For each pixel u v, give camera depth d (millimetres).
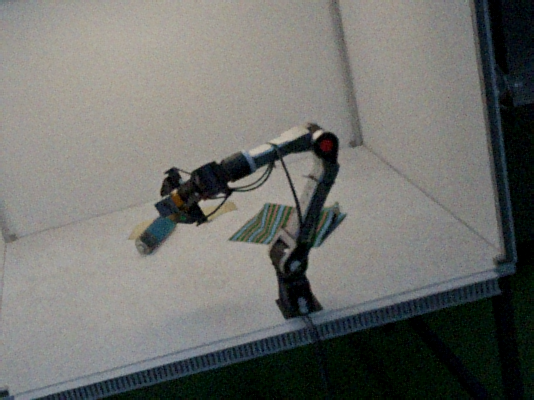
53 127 2640
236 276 2118
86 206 2730
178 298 2097
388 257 1998
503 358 1935
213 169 1777
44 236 2707
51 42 2553
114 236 2554
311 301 1862
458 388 2524
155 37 2558
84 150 2668
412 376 2633
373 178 2423
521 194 2865
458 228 2032
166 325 1994
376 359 2760
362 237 2122
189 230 2445
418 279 1876
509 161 2824
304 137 1774
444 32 1856
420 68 2046
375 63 2351
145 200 2730
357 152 2629
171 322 2001
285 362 2883
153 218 2591
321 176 1811
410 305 1826
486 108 1716
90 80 2595
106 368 1896
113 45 2562
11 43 2550
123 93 2611
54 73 2584
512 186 2854
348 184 2432
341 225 2213
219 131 2661
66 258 2504
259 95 2627
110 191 2716
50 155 2670
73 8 2522
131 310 2107
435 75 1969
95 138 2656
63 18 2531
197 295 2084
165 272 2245
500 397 2440
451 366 2307
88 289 2278
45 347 2057
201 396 2838
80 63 2577
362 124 2623
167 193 1968
